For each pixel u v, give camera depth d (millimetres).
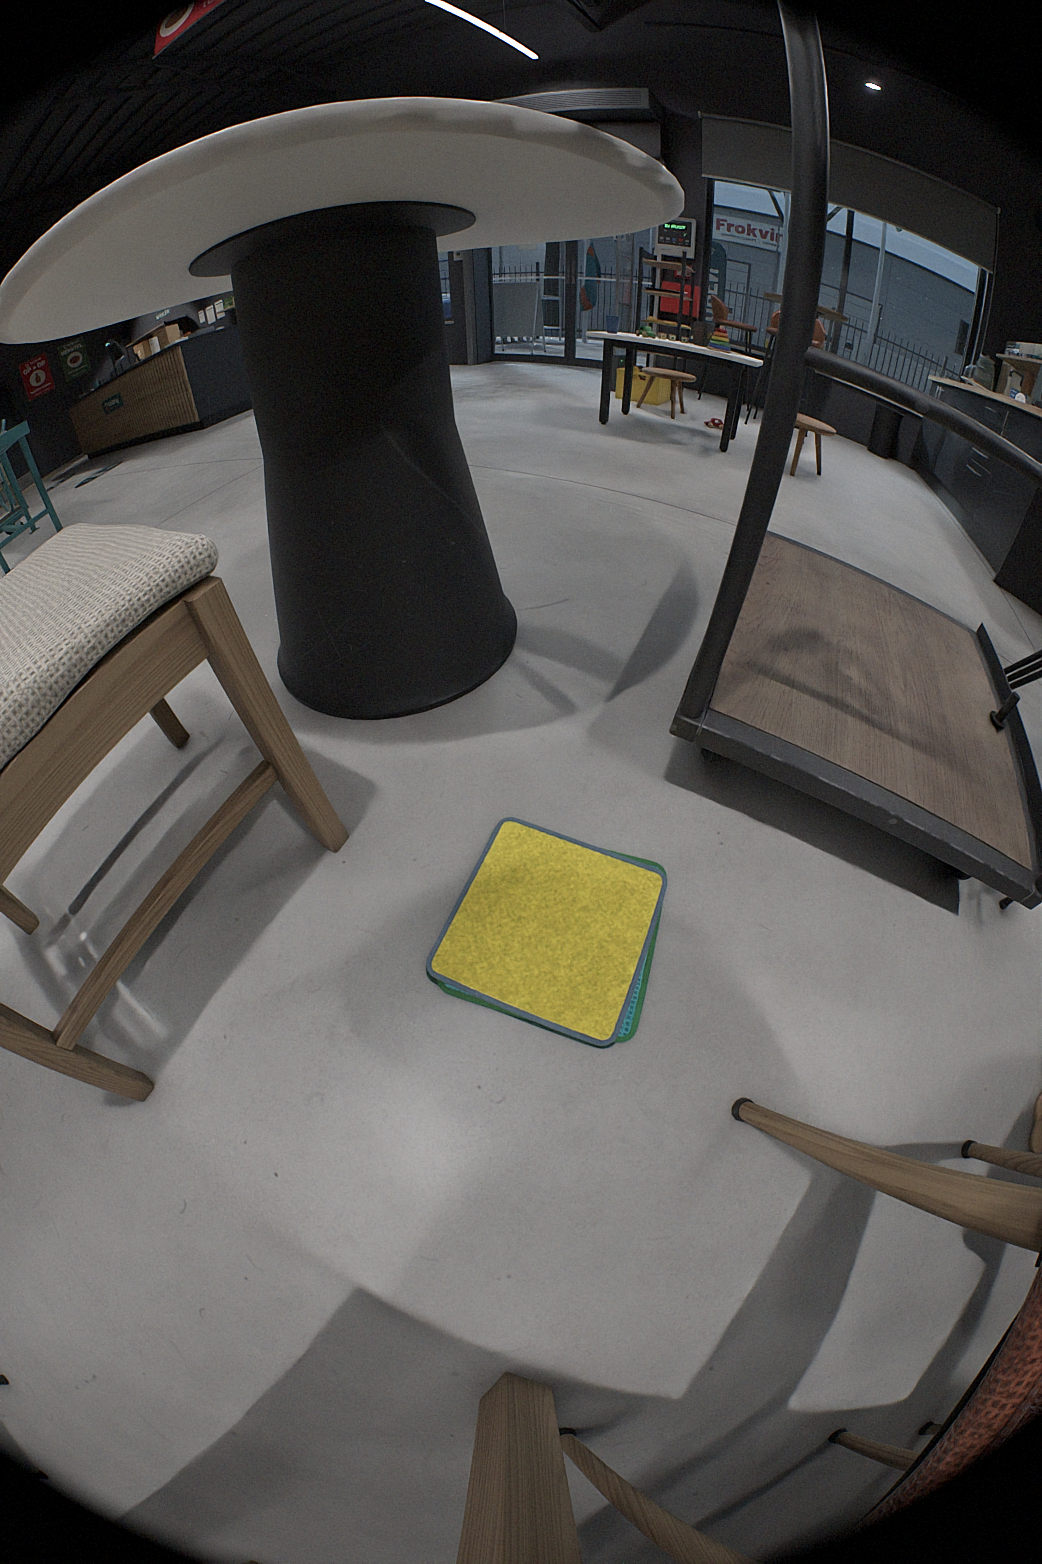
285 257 290
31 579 322
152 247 171
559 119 101
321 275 318
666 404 2522
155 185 77
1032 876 385
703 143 1109
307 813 563
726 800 677
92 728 282
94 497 2270
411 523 606
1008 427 976
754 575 762
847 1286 250
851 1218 312
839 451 2285
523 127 108
